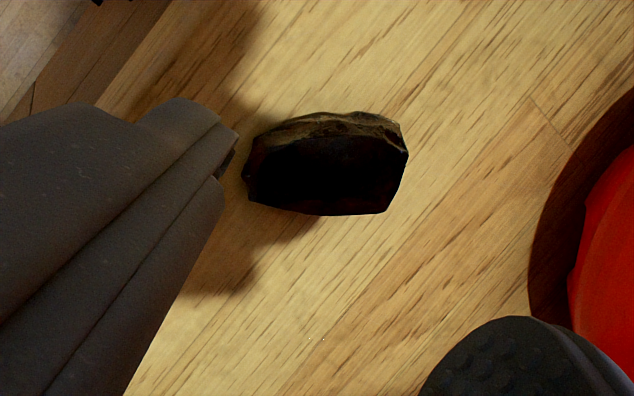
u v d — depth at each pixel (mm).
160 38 130
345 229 156
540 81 157
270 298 157
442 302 177
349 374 176
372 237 160
